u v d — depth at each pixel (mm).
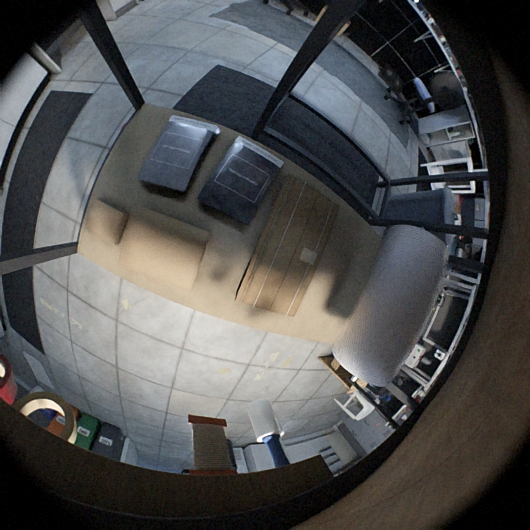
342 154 865
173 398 900
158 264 435
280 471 129
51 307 491
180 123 389
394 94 892
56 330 517
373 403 347
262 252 579
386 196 879
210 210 539
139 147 399
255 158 495
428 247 325
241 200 516
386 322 372
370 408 1094
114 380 731
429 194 657
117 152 371
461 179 360
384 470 75
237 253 597
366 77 757
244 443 1325
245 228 586
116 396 751
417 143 1128
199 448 147
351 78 731
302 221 589
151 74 401
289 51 557
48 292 472
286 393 1191
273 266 593
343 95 763
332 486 88
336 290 767
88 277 594
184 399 927
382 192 1033
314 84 692
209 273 583
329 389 1393
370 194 992
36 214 349
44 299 458
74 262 543
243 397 1066
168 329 799
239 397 1055
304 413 1412
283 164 571
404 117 883
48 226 417
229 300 625
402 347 329
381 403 1368
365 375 363
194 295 583
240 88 601
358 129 862
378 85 811
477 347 105
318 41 124
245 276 587
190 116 425
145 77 396
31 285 390
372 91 812
